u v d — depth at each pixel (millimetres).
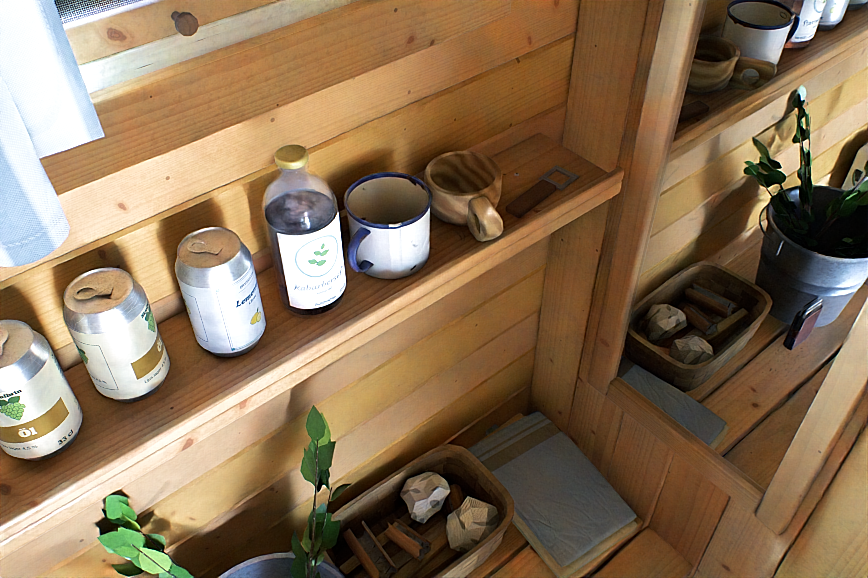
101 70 617
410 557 1192
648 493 1292
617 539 1216
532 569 1204
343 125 808
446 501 1260
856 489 946
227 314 709
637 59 912
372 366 1077
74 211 666
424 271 841
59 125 582
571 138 1054
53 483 659
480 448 1308
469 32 854
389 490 1236
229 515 1048
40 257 507
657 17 863
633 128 961
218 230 716
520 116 992
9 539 625
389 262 811
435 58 842
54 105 572
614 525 1217
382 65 775
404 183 842
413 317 1078
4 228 484
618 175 942
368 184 839
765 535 1113
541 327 1316
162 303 781
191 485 962
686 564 1210
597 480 1267
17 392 610
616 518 1226
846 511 975
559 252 1186
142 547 906
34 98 562
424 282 806
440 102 884
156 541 910
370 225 780
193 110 666
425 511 1193
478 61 888
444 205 856
